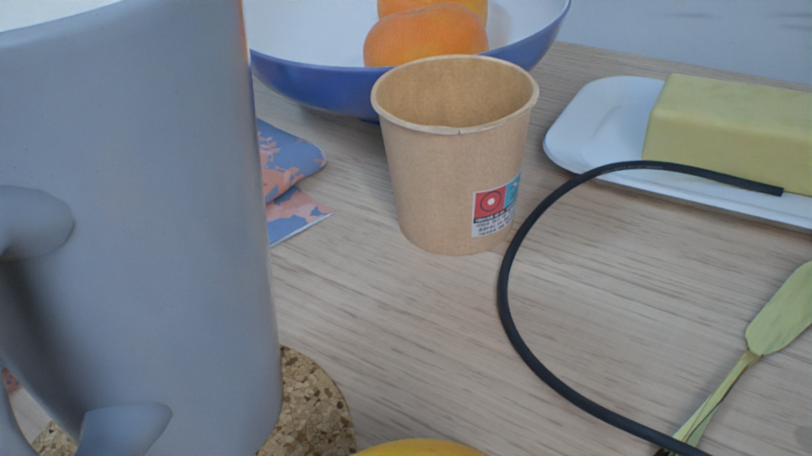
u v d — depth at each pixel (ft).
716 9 1.268
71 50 0.325
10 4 0.525
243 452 0.611
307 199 0.999
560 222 0.929
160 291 0.443
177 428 0.536
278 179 0.981
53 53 0.321
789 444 0.639
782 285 0.788
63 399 0.493
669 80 1.016
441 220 0.846
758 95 0.961
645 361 0.727
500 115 0.910
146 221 0.406
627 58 1.336
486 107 0.919
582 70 1.304
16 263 0.390
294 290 0.848
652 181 0.964
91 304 0.424
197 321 0.481
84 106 0.344
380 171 1.056
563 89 1.245
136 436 0.474
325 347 0.768
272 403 0.630
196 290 0.465
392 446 0.425
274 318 0.602
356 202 0.993
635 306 0.794
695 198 0.885
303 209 0.974
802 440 0.642
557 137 1.035
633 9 1.352
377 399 0.706
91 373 0.468
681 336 0.753
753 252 0.858
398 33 0.995
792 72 1.257
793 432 0.649
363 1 1.367
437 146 0.768
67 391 0.484
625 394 0.694
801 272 0.800
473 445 0.656
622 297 0.807
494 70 0.883
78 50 0.327
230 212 0.465
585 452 0.644
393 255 0.892
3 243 0.326
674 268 0.842
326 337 0.781
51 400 0.501
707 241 0.880
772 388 0.691
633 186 0.920
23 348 0.450
